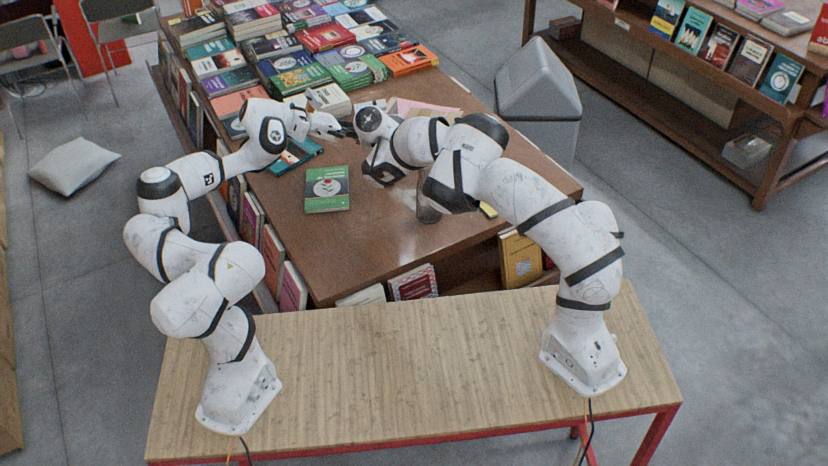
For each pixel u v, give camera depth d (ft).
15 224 10.735
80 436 7.636
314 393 4.700
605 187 10.808
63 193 10.975
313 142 7.036
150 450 4.379
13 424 7.439
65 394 8.104
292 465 7.312
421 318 5.190
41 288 9.559
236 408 4.402
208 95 7.865
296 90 7.583
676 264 9.416
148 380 8.249
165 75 9.614
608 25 13.042
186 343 5.083
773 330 8.411
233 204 7.155
